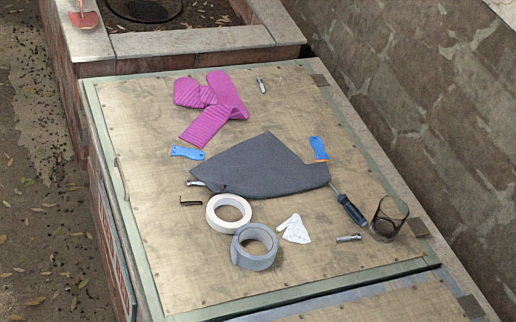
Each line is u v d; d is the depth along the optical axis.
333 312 1.438
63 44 2.356
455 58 1.707
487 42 1.581
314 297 1.489
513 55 1.503
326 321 1.417
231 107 1.818
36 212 2.305
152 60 2.102
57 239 2.238
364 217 1.626
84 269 2.168
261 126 1.850
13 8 3.165
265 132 1.831
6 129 2.571
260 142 1.796
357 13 2.105
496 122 1.593
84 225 2.300
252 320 1.392
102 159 1.690
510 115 1.549
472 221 1.734
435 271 1.577
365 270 1.542
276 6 2.398
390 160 2.063
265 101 1.935
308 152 1.804
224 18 2.503
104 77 1.895
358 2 2.090
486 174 1.650
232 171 1.693
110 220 1.765
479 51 1.614
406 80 1.915
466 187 1.737
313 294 1.471
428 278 1.559
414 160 1.927
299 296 1.457
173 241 1.503
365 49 2.104
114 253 1.763
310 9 2.405
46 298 2.067
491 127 1.615
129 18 2.393
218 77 1.972
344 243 1.587
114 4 2.498
